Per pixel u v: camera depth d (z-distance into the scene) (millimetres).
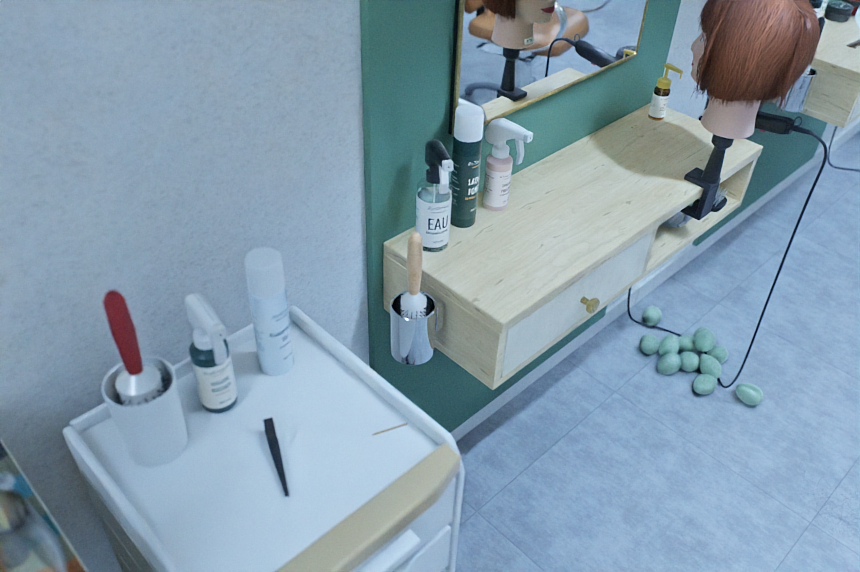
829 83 2151
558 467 2024
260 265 975
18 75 834
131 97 940
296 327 1178
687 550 1847
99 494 984
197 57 977
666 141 1739
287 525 910
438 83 1300
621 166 1645
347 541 877
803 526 1910
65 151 913
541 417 2157
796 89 2127
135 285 1081
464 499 1937
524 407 2183
